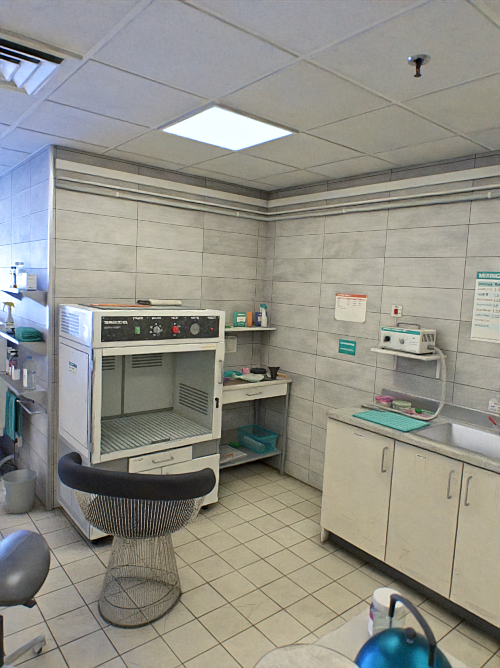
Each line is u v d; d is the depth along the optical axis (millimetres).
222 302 4154
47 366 3279
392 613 1084
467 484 2313
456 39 1577
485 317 2847
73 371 3038
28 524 3176
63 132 2842
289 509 3582
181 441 3225
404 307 3281
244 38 1643
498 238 2781
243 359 4378
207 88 2088
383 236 3399
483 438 2752
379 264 3432
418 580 2578
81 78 2046
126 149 3154
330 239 3787
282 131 2595
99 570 2719
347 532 2958
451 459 2414
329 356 3827
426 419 2906
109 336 2832
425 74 1844
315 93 2082
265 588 2635
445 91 1991
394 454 2678
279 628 2332
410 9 1432
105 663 2065
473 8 1400
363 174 3520
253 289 4360
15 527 3130
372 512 2806
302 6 1436
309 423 4020
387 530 2737
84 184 3291
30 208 3526
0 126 2783
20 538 1954
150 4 1468
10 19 1591
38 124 2711
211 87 2075
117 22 1579
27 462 3785
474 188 2840
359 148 2867
